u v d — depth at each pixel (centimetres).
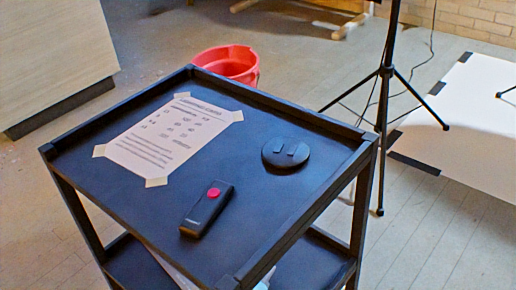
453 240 143.5
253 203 59.1
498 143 180.0
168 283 84.4
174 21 314.1
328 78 233.0
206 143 70.5
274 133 71.3
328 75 235.5
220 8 327.4
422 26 274.0
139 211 59.6
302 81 232.7
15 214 169.5
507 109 198.2
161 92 84.8
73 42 210.8
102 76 230.9
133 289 83.9
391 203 158.6
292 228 53.1
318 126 71.9
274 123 73.5
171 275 85.5
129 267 88.1
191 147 70.0
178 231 56.2
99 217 164.7
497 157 173.3
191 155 68.4
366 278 134.9
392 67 154.2
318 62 248.1
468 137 184.6
